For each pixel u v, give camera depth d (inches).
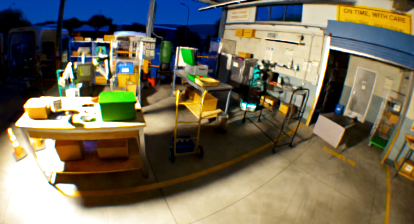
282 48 171.52
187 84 238.78
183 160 80.75
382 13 66.50
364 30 79.78
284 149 98.77
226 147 98.79
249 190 62.22
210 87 120.29
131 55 229.63
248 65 195.14
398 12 47.25
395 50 57.50
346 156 81.01
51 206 22.97
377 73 127.16
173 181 63.78
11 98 66.81
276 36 177.28
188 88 162.79
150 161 74.32
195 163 79.79
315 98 130.93
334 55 191.79
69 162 45.24
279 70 176.17
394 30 53.55
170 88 207.50
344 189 50.01
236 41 243.25
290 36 160.84
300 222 38.58
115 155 59.77
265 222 42.39
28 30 108.44
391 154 52.61
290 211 46.23
